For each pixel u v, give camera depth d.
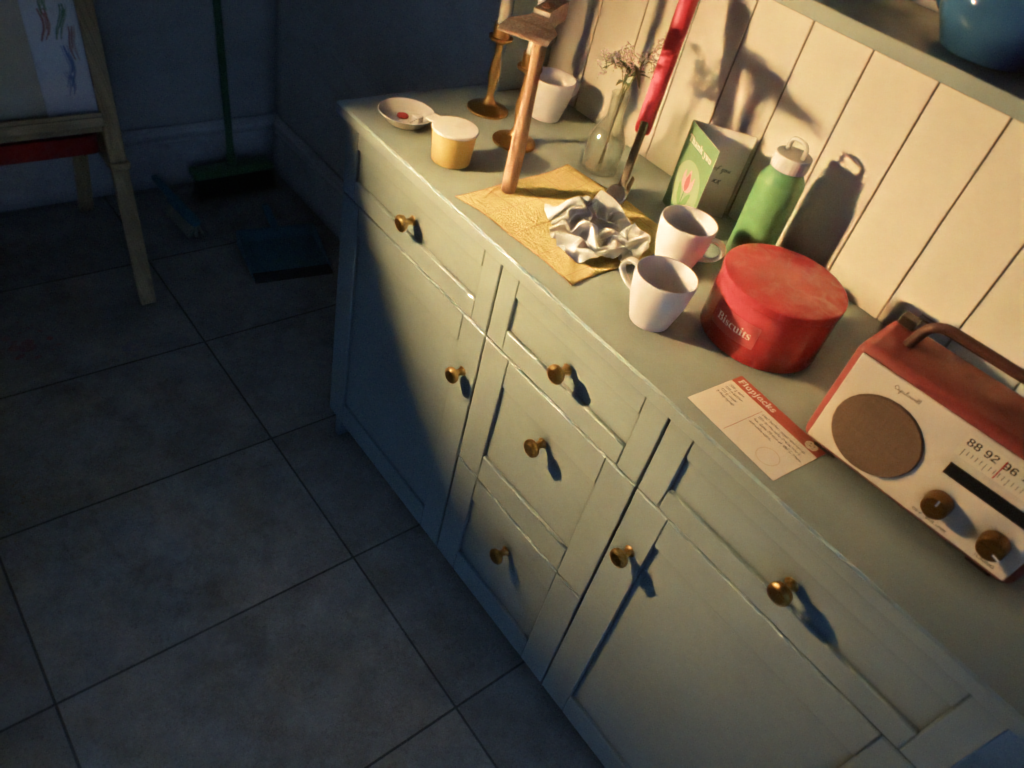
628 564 1.169
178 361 2.062
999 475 0.804
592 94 1.520
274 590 1.644
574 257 1.165
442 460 1.534
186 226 2.446
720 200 1.336
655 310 1.036
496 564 1.434
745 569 0.984
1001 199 1.028
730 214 1.358
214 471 1.832
